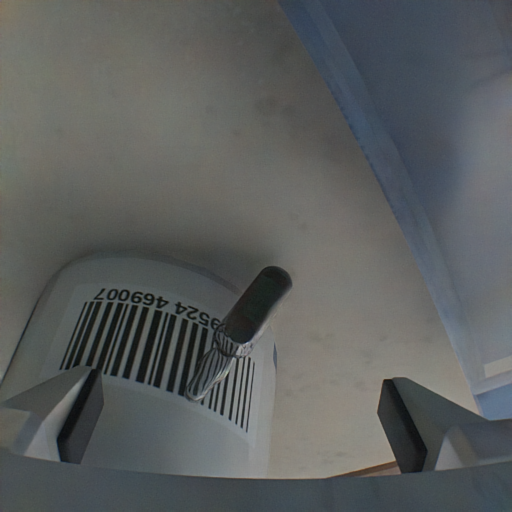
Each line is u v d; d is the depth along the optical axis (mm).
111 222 141
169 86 113
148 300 131
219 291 143
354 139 118
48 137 124
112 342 119
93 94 116
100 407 95
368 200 129
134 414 106
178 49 107
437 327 157
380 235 135
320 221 134
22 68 112
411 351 165
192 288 138
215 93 114
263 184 129
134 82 113
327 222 134
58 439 73
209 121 119
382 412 96
